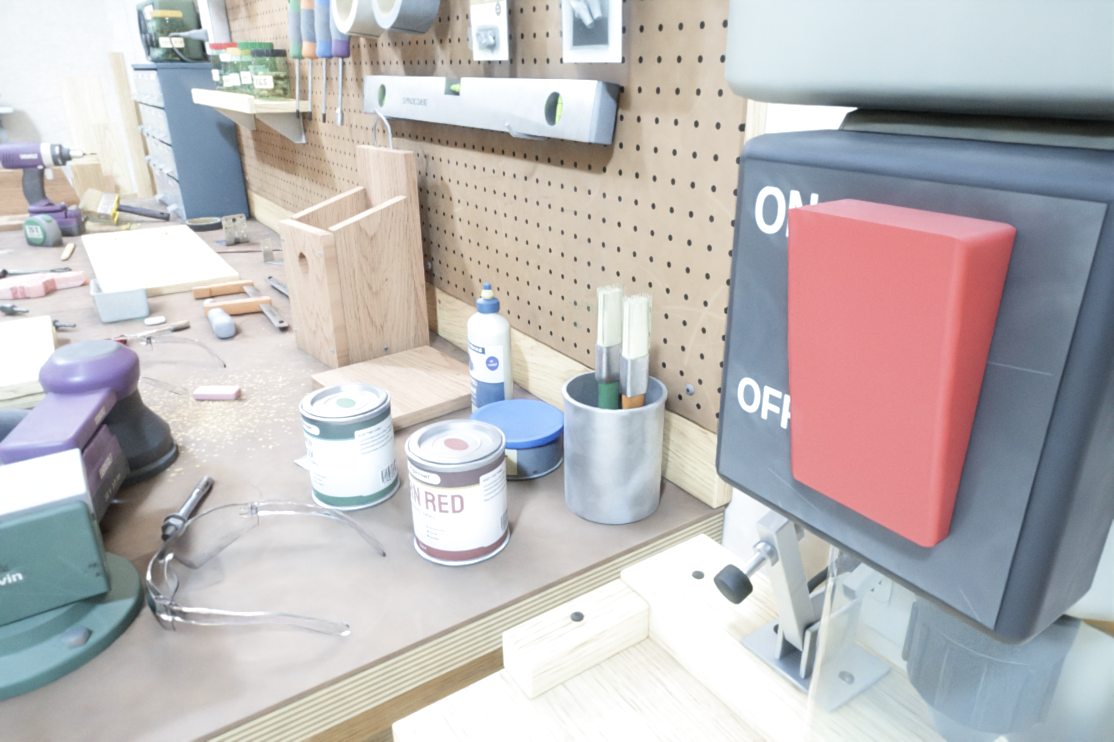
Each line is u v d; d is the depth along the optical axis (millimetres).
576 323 850
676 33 626
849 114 183
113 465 711
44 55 3470
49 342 1068
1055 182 114
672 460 764
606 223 763
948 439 127
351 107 1290
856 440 143
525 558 657
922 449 131
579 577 645
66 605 551
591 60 667
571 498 721
